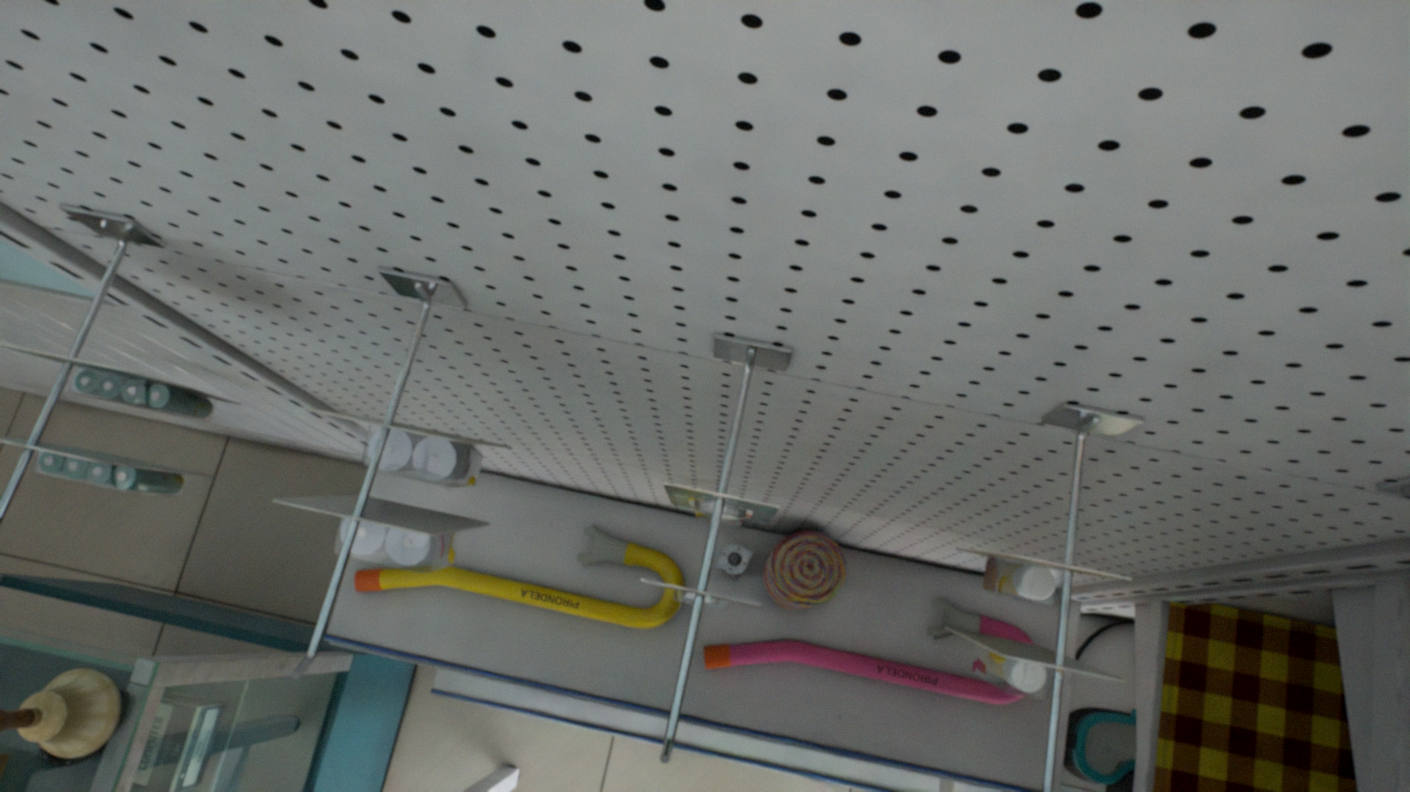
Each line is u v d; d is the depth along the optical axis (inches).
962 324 15.73
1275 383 15.34
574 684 45.03
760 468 31.78
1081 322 14.62
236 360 31.00
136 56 12.61
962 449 23.72
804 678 45.09
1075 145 10.13
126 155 16.18
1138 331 14.49
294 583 73.07
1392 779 24.71
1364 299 12.04
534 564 46.51
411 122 12.82
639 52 10.16
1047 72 9.06
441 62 11.17
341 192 15.78
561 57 10.56
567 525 47.01
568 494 47.42
